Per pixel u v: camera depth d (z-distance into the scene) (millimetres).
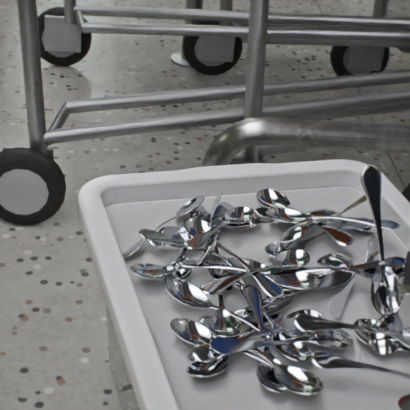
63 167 1428
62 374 1017
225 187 977
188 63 1831
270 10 2183
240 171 984
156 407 660
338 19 1623
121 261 817
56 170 1229
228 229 933
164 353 749
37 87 1189
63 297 1139
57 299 1134
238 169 987
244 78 1803
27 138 1503
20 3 1128
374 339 771
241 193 987
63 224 1285
